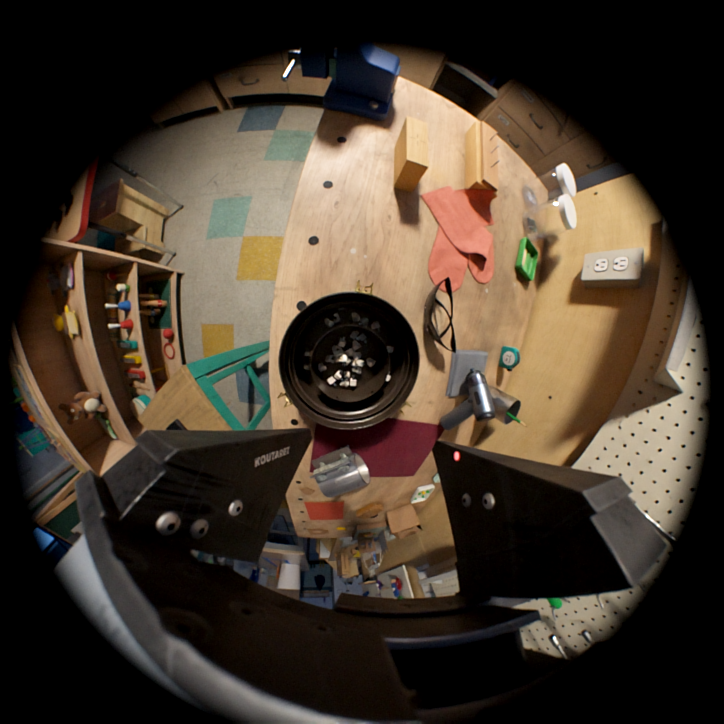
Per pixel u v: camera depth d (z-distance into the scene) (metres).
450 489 0.067
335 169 0.121
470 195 0.143
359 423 0.267
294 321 0.175
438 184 0.140
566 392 0.199
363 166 0.122
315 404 0.262
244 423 1.130
